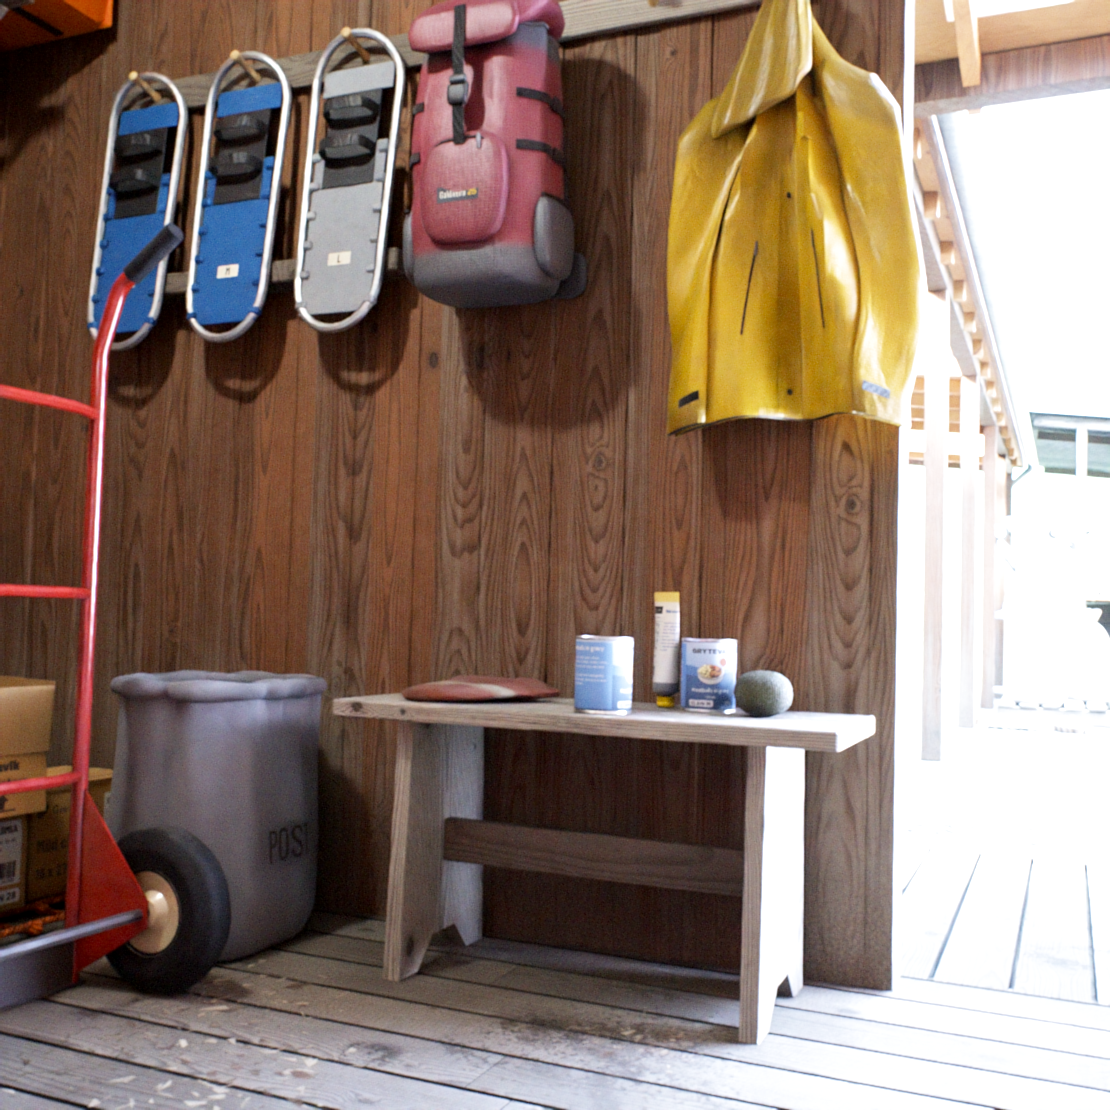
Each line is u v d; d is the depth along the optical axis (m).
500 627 2.191
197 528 2.491
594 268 2.156
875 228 1.875
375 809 2.276
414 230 2.059
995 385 7.756
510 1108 1.390
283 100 2.393
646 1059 1.557
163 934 1.751
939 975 1.970
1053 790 4.321
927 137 3.783
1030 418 8.890
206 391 2.502
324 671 2.342
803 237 1.938
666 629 1.934
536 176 1.989
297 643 2.377
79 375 2.651
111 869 1.766
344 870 2.302
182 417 2.524
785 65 1.911
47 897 2.321
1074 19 3.047
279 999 1.754
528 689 1.951
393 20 2.365
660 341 2.096
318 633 2.352
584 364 2.153
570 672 2.129
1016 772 4.836
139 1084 1.428
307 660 2.359
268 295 2.451
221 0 2.547
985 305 5.839
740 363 1.917
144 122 2.552
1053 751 5.685
